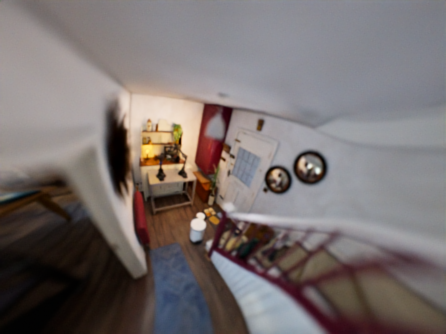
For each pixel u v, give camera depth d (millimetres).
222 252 1420
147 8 190
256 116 1909
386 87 249
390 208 794
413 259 359
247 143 2140
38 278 828
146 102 1990
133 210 1774
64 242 1404
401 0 143
